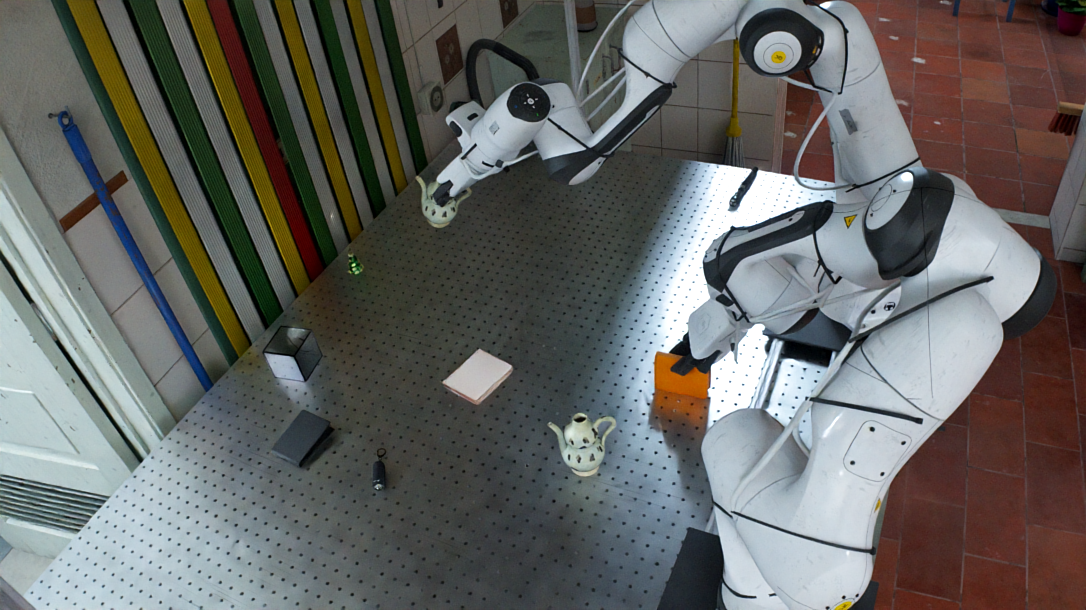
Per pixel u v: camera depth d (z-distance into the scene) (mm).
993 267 725
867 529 749
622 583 1176
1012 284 731
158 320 1578
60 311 1408
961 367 687
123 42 1351
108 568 1278
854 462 735
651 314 1615
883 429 720
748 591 884
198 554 1290
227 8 1570
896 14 4697
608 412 1433
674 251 1761
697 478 1304
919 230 718
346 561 1253
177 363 1649
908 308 723
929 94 3901
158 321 1579
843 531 737
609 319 1618
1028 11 4616
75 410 1600
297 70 1805
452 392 1512
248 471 1414
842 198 1386
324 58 1897
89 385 1711
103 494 1860
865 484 739
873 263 906
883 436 722
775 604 878
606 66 2809
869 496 744
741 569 889
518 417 1447
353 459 1412
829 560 730
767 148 3054
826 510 742
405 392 1525
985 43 4305
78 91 1301
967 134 3585
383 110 2166
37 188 1263
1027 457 2231
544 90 1240
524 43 2727
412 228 1939
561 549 1232
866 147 1229
